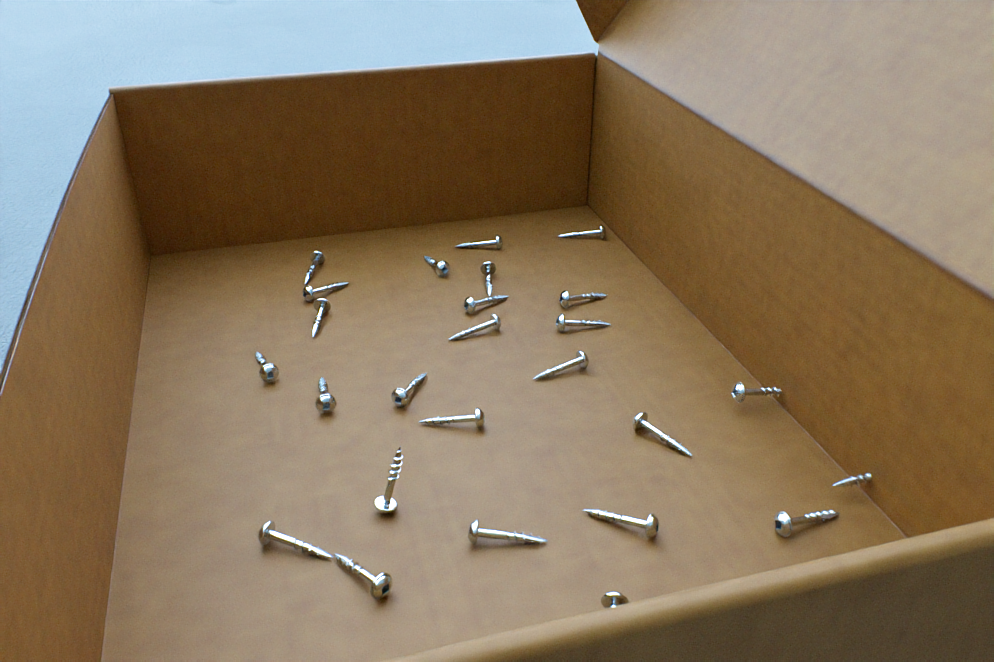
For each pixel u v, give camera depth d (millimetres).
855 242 313
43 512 238
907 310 292
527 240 521
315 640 272
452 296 461
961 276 267
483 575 294
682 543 306
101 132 416
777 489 330
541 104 522
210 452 351
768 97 375
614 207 523
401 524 315
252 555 302
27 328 257
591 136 543
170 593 288
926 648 189
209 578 294
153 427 365
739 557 301
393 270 487
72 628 244
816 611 170
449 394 384
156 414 373
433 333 429
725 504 323
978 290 261
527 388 388
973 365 267
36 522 231
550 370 393
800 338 355
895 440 307
